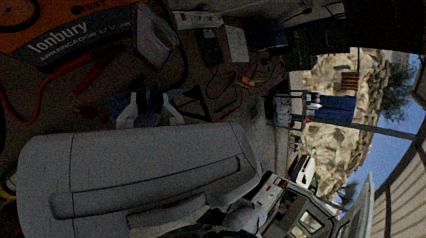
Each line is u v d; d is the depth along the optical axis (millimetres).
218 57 428
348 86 1024
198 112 1337
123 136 65
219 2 323
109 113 167
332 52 673
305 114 1681
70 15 54
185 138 89
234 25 478
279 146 2780
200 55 419
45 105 102
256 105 2002
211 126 109
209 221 1801
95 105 166
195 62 413
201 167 86
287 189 1575
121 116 77
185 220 1525
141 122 166
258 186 1735
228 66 510
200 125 104
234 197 71
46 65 81
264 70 693
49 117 110
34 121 90
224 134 112
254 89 656
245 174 95
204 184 79
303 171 3975
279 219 1839
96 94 163
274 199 1482
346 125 1270
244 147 114
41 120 100
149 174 63
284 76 867
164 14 199
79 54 121
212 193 73
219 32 444
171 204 58
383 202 747
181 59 251
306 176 3786
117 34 143
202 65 433
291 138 2374
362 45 186
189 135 92
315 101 1489
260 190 1714
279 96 1763
